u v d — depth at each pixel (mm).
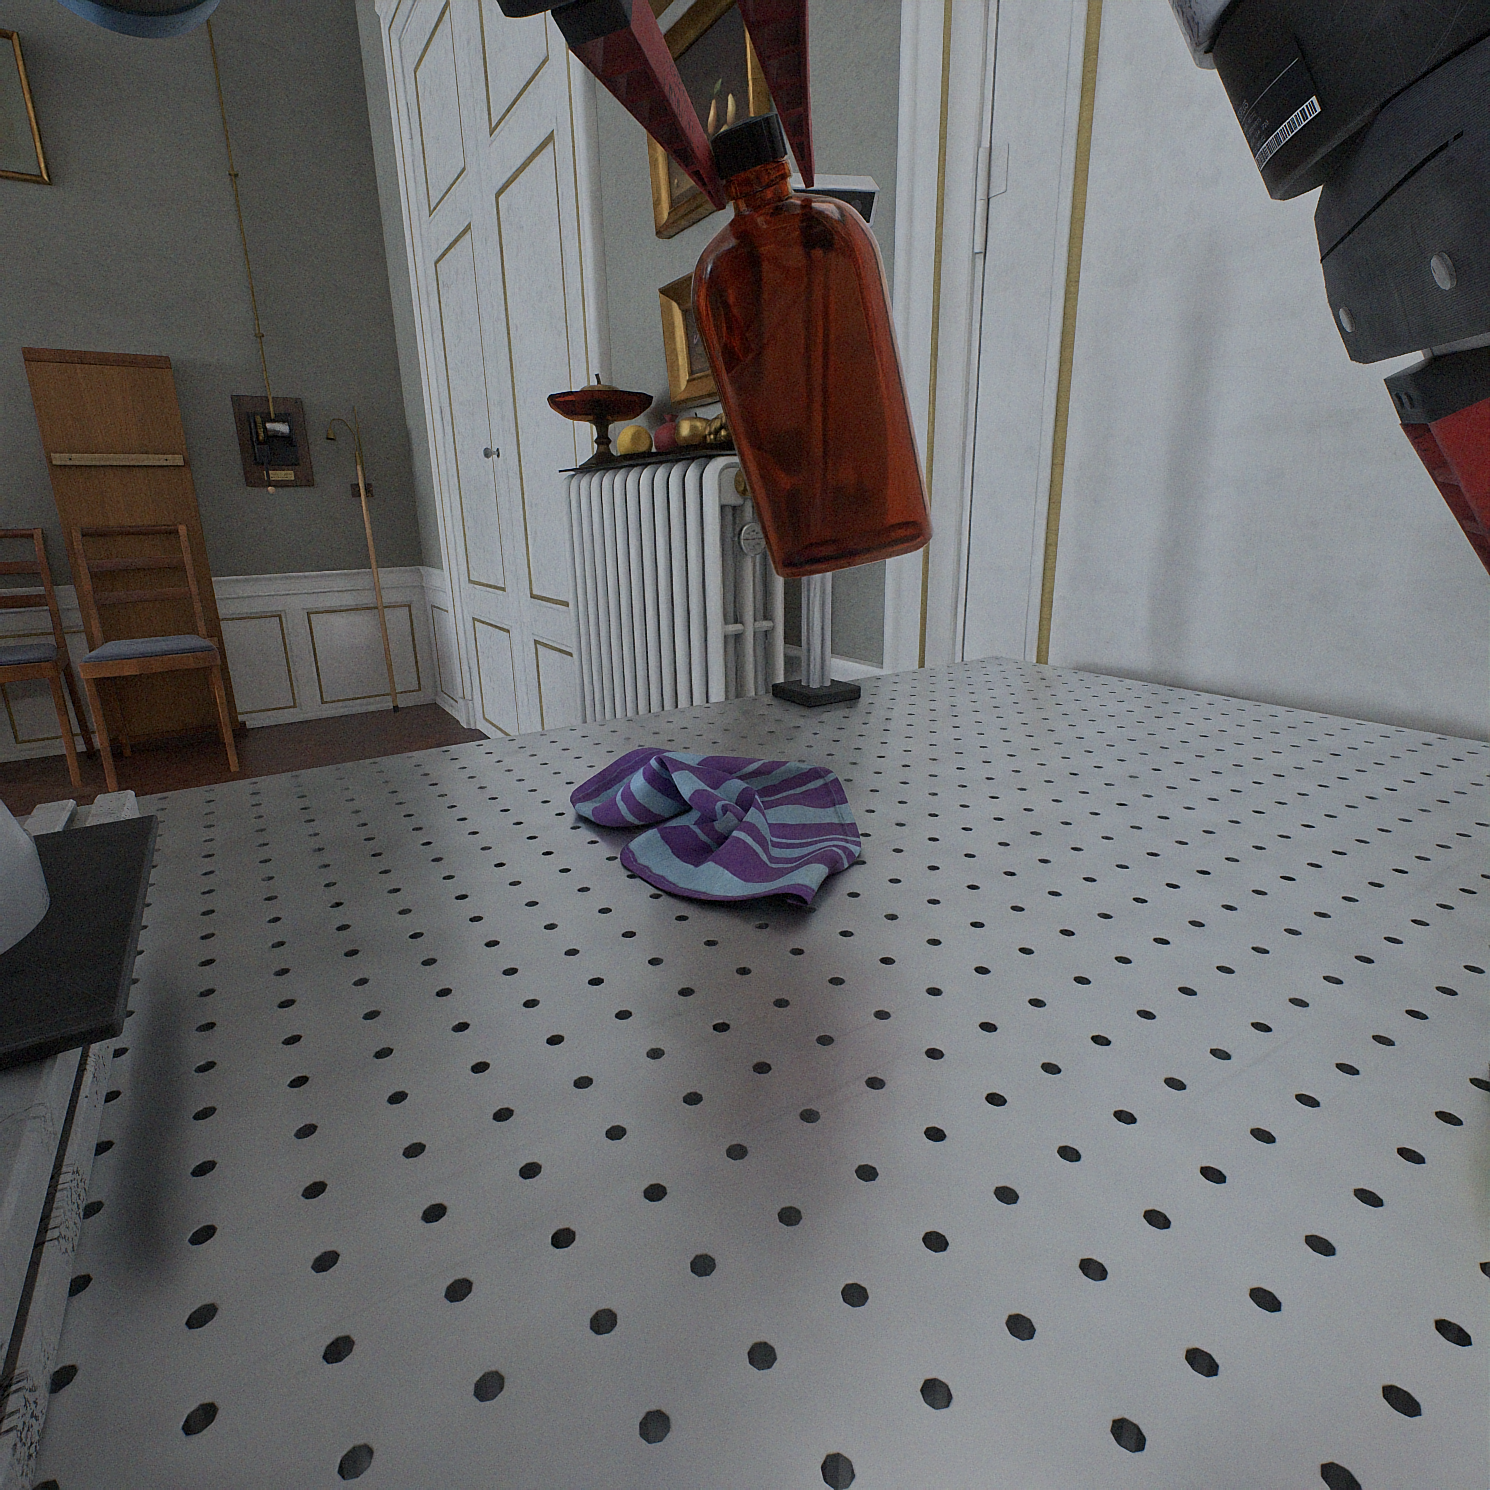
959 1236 199
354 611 3747
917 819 460
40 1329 167
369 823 473
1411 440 203
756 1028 279
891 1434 157
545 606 2510
